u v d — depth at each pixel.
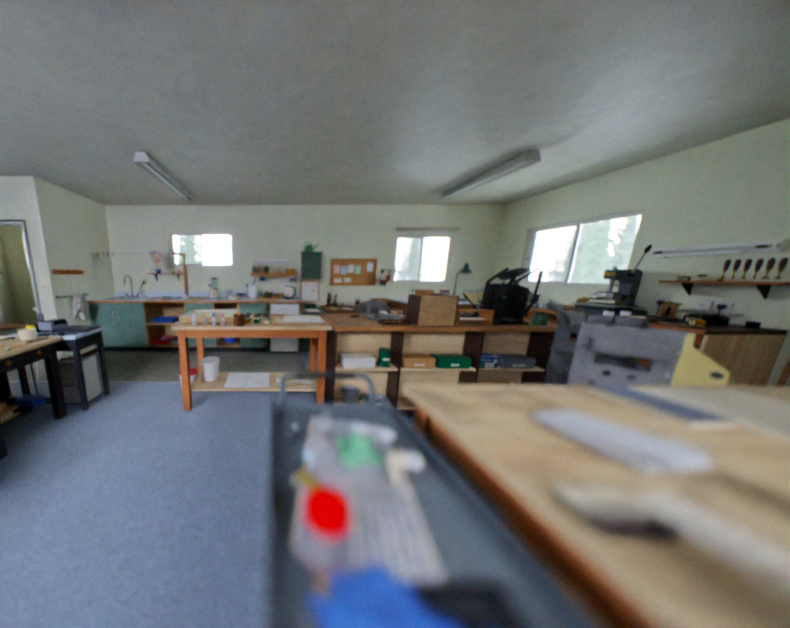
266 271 4.204
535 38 1.222
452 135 2.075
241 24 1.154
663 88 1.550
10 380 2.916
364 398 2.275
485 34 1.202
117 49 1.283
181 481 1.494
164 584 0.997
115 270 4.365
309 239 4.241
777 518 0.422
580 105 1.707
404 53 1.306
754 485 0.488
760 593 0.323
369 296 4.408
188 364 2.212
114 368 3.289
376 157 2.465
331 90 1.568
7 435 1.920
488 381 2.257
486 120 1.873
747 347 1.875
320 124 1.923
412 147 2.271
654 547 0.377
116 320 3.851
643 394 0.815
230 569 1.048
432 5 1.073
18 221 3.021
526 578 0.385
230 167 2.696
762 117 1.836
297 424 0.780
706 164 2.200
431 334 2.178
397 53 1.306
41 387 2.736
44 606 0.931
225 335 2.128
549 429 0.664
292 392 2.621
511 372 2.239
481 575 0.389
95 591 0.975
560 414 0.686
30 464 1.627
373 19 1.132
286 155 2.424
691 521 0.415
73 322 3.522
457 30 1.183
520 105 1.707
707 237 2.194
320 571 0.390
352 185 3.240
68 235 3.434
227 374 2.624
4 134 2.062
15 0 1.054
